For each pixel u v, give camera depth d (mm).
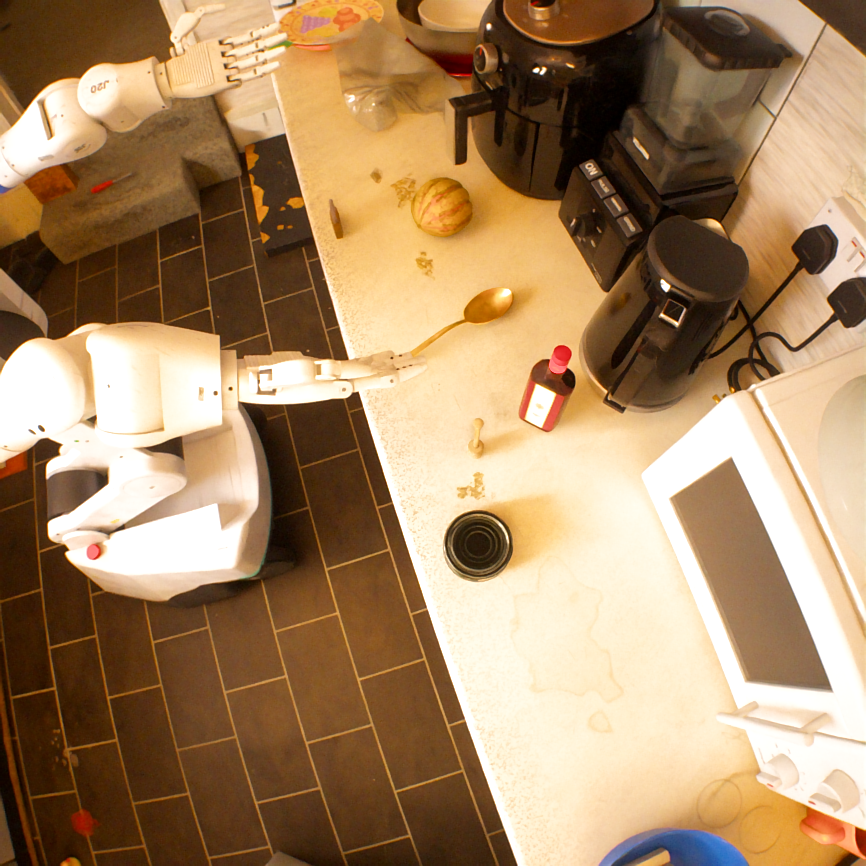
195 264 1963
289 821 1253
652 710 567
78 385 381
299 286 1903
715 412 457
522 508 664
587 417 709
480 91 742
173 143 1971
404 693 1392
